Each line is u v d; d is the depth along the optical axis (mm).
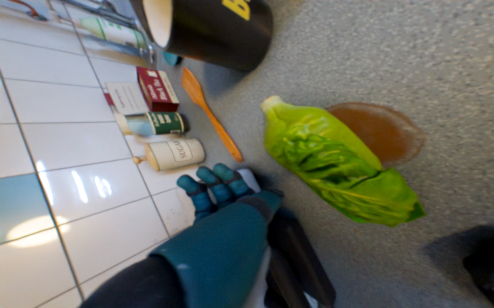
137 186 346
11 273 215
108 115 371
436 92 78
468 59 68
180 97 368
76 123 328
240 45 122
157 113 335
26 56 326
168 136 441
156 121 324
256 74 164
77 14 433
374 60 91
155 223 337
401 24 79
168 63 321
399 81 87
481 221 82
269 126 119
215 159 337
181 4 82
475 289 93
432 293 111
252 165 232
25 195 250
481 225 82
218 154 315
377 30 86
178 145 330
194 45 108
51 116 309
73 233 263
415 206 98
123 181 334
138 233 313
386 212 89
